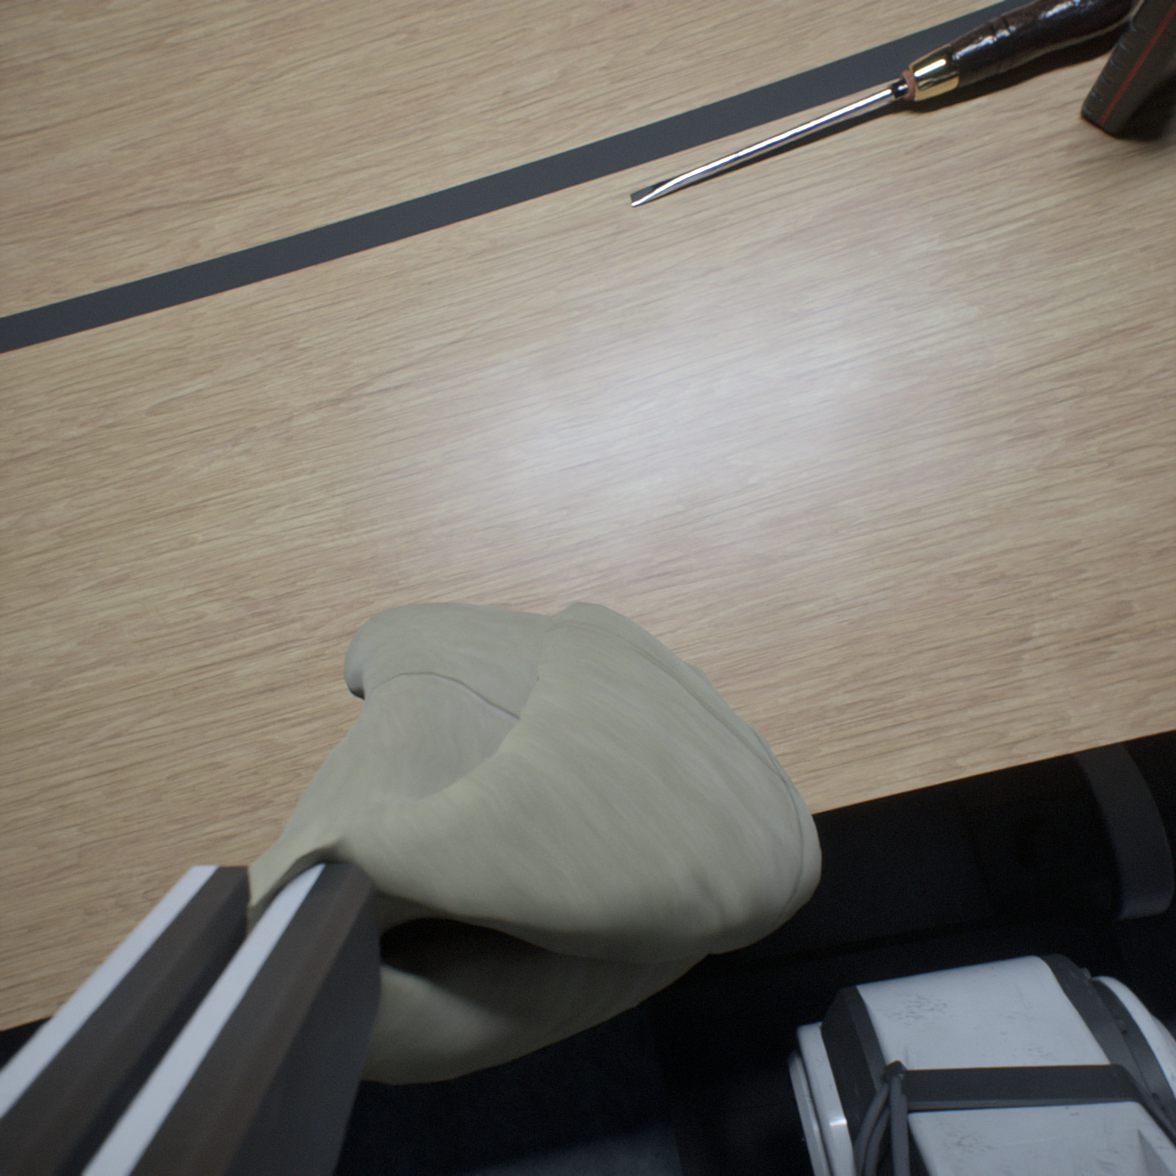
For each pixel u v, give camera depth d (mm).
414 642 245
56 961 520
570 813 158
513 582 520
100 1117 85
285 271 565
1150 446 490
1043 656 481
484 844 139
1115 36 524
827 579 499
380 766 147
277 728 524
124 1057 90
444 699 185
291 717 524
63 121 598
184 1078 85
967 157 524
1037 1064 506
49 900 525
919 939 975
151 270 576
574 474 525
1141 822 949
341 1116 108
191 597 542
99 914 521
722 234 535
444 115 568
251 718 527
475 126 564
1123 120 503
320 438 547
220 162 581
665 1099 1151
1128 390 495
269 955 102
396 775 148
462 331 546
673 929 181
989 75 517
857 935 972
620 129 553
